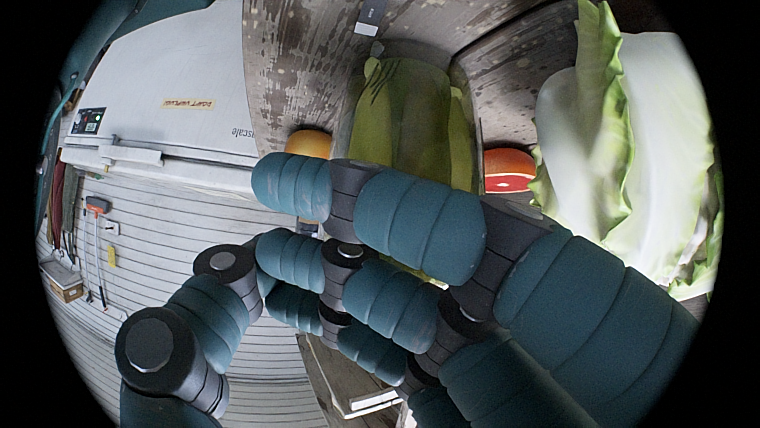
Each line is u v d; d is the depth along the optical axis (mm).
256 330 924
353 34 88
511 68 91
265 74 119
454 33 78
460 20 68
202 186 392
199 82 344
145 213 621
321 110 178
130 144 230
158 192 683
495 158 192
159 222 676
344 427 379
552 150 59
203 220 841
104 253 361
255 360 878
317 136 204
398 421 380
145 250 599
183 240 761
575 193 55
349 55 106
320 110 178
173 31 240
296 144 197
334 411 457
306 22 76
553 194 66
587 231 54
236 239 939
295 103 165
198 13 278
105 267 349
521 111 133
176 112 316
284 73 121
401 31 83
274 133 232
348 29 84
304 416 648
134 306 462
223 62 377
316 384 603
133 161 230
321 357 521
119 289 404
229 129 406
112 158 179
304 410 701
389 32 85
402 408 389
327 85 139
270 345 947
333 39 91
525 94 111
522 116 139
